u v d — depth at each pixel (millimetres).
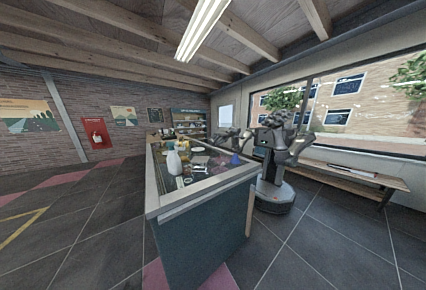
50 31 1166
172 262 443
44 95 2026
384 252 767
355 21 1165
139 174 1945
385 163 1226
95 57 1747
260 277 652
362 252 768
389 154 1215
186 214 423
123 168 2204
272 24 1251
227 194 552
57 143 2255
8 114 1867
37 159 2159
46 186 1611
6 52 1610
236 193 601
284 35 1415
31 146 2080
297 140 768
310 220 1017
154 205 357
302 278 646
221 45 1589
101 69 2187
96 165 2374
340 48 1343
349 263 711
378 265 699
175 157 535
